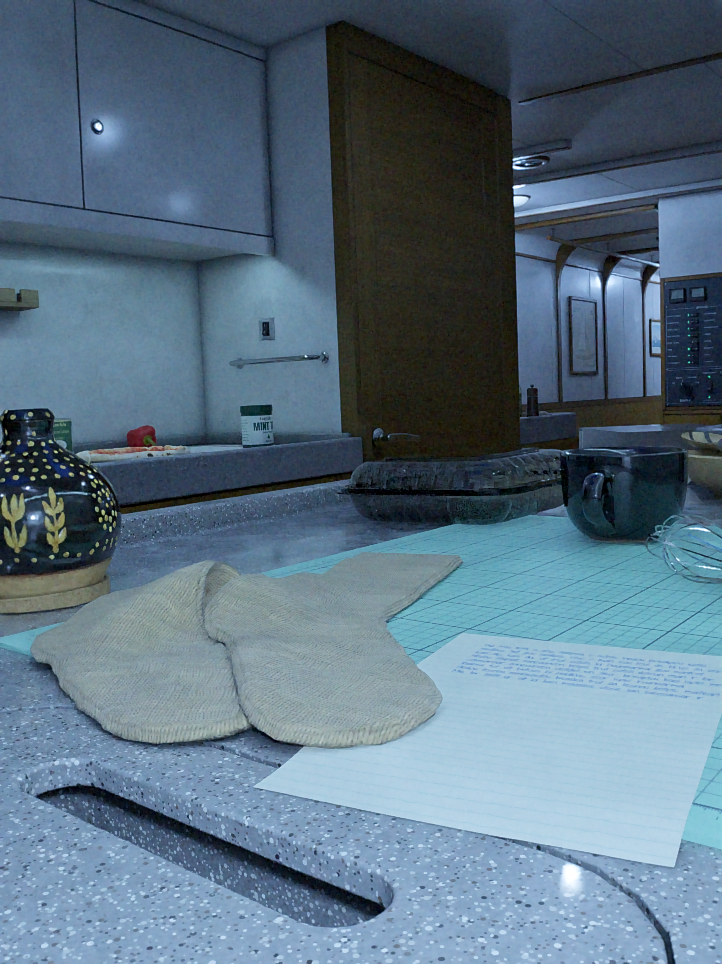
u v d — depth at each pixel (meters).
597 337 6.749
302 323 2.546
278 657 0.427
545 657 0.456
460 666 0.448
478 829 0.286
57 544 0.604
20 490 0.598
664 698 0.389
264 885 0.344
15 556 0.597
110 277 2.545
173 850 0.379
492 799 0.303
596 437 4.379
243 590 0.526
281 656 0.430
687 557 0.702
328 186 2.436
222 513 0.967
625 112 3.246
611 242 6.280
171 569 0.754
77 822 0.302
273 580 0.561
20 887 0.261
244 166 2.481
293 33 2.428
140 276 2.626
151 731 0.369
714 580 0.609
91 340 2.503
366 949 0.226
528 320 5.933
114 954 0.227
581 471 0.769
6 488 0.598
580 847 0.271
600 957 0.218
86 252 2.479
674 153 3.776
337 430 2.505
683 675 0.418
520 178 4.244
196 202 2.351
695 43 2.577
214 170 2.396
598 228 5.697
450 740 0.353
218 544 0.874
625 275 7.140
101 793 0.408
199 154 2.353
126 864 0.273
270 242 2.566
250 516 1.000
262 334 2.632
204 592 0.524
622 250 6.674
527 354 5.936
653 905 0.239
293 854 0.287
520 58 2.676
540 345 6.075
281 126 2.521
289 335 2.582
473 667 0.445
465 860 0.269
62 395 2.437
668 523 0.767
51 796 0.416
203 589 0.523
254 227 2.520
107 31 2.113
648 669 0.429
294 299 2.556
